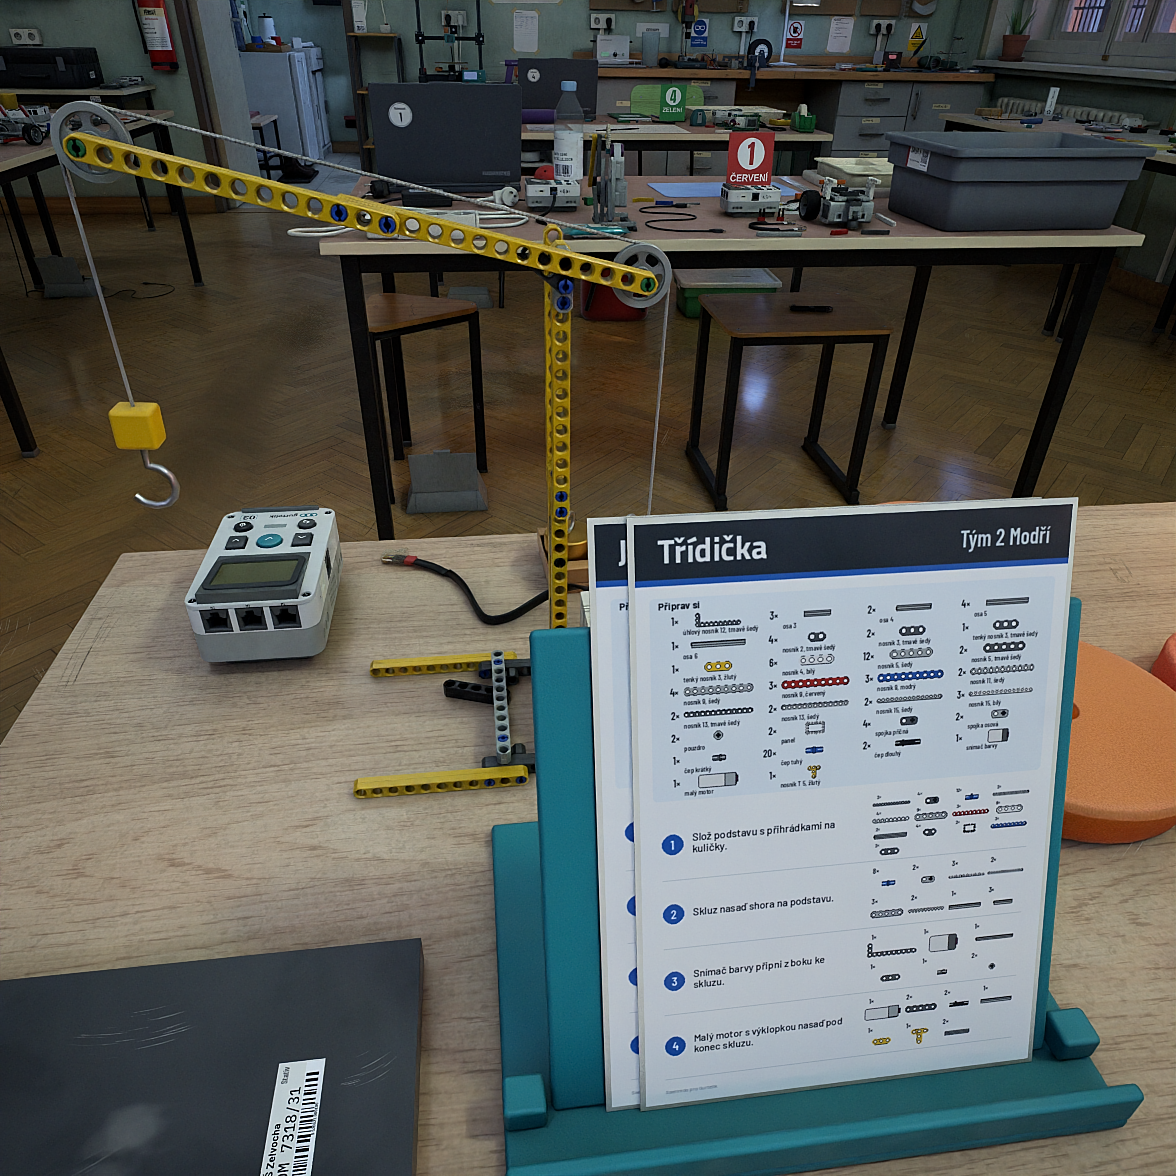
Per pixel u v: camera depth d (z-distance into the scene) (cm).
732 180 191.0
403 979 32.9
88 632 53.8
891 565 27.0
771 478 237.8
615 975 28.8
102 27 492.5
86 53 469.8
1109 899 38.4
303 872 38.9
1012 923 30.3
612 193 161.4
